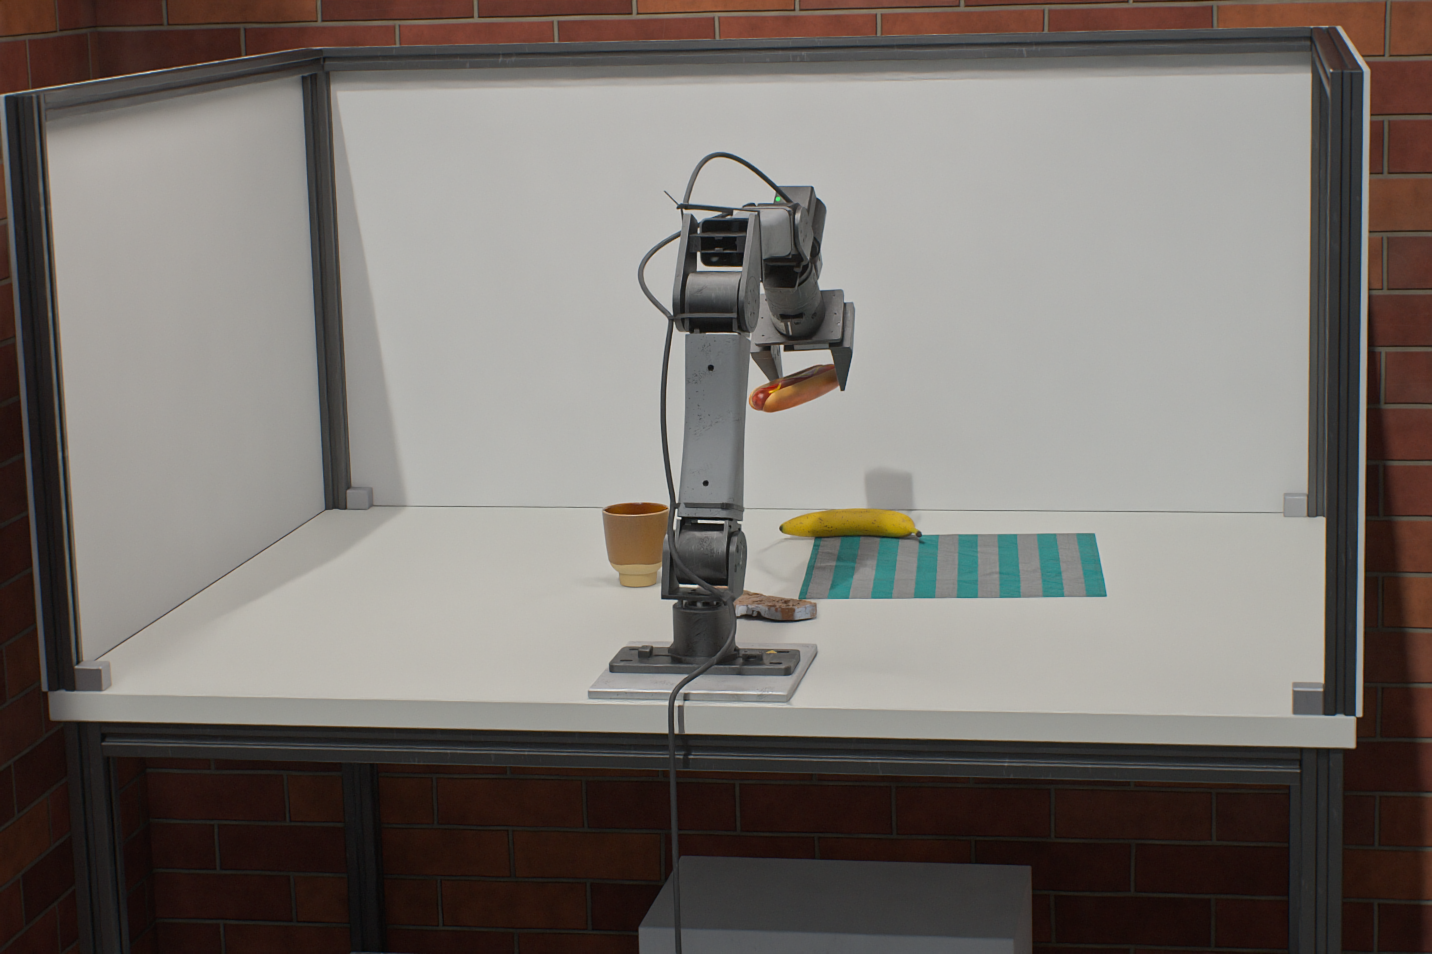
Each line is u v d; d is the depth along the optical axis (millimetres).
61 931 3905
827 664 3096
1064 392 3816
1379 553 3882
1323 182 3686
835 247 3834
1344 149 2748
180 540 3457
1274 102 3701
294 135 3860
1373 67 3768
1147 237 3760
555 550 3695
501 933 4180
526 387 3943
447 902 4185
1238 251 3744
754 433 3899
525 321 3926
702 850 4109
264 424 3749
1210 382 3781
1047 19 3821
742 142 3829
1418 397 3836
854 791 4058
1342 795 2866
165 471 3408
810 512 3885
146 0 4008
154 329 3372
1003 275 3802
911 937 3336
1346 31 3765
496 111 3879
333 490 3994
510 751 3012
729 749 2978
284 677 3107
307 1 3972
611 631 3267
